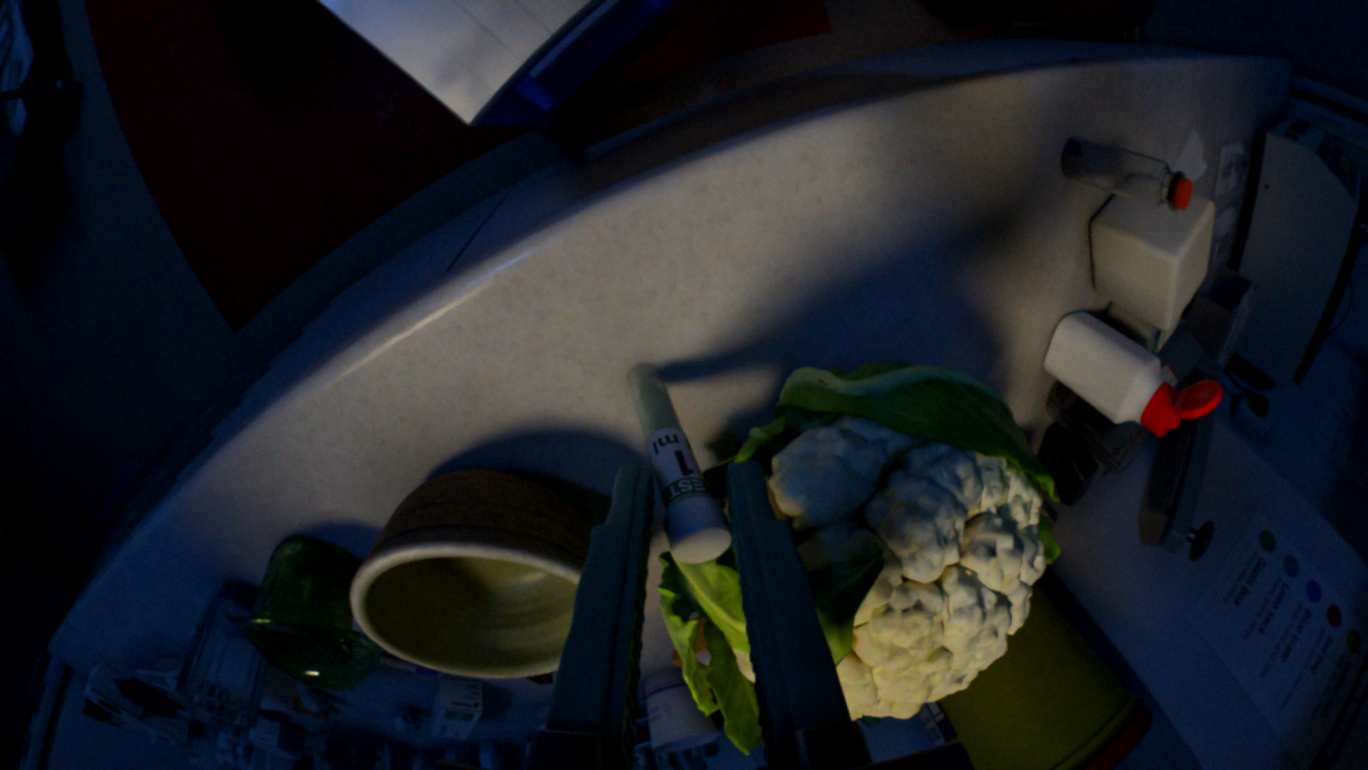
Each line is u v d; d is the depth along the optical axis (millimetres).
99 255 506
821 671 72
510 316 174
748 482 135
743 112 495
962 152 190
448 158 889
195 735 301
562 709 64
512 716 410
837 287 214
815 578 124
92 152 357
